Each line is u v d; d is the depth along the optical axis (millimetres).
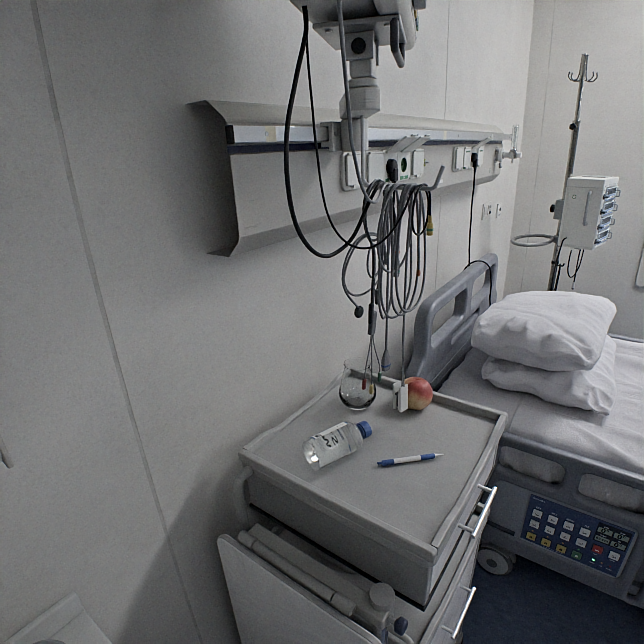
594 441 1133
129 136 613
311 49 892
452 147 1407
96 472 680
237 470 980
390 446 876
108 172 600
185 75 665
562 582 1519
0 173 490
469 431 907
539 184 2640
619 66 2172
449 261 1907
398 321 1568
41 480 606
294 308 1034
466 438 886
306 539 822
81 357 624
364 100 620
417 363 1352
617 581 1127
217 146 748
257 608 808
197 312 791
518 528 1283
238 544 773
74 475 649
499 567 1530
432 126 1255
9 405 551
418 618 816
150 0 589
